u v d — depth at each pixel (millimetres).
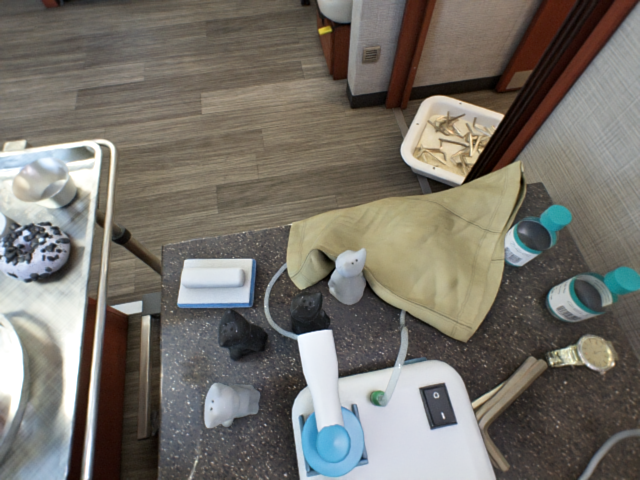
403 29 1423
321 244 459
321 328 423
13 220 471
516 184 537
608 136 583
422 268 474
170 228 1511
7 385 387
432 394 327
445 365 349
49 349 407
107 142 520
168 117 1783
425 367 346
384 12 1379
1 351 402
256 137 1726
